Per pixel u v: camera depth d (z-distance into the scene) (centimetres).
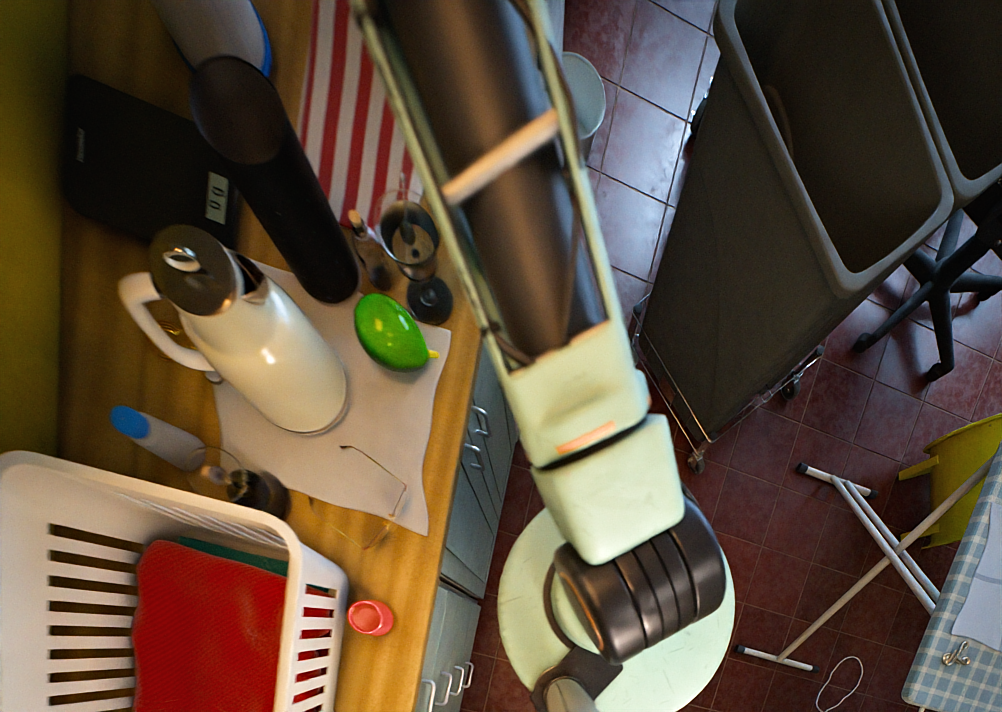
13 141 53.1
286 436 68.2
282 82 59.3
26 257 56.6
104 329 62.4
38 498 51.0
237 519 52.6
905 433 170.7
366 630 71.5
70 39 55.6
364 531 72.7
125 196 58.3
